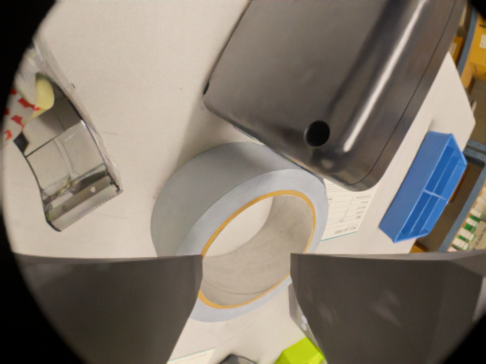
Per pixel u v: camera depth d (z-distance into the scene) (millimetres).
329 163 57
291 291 261
